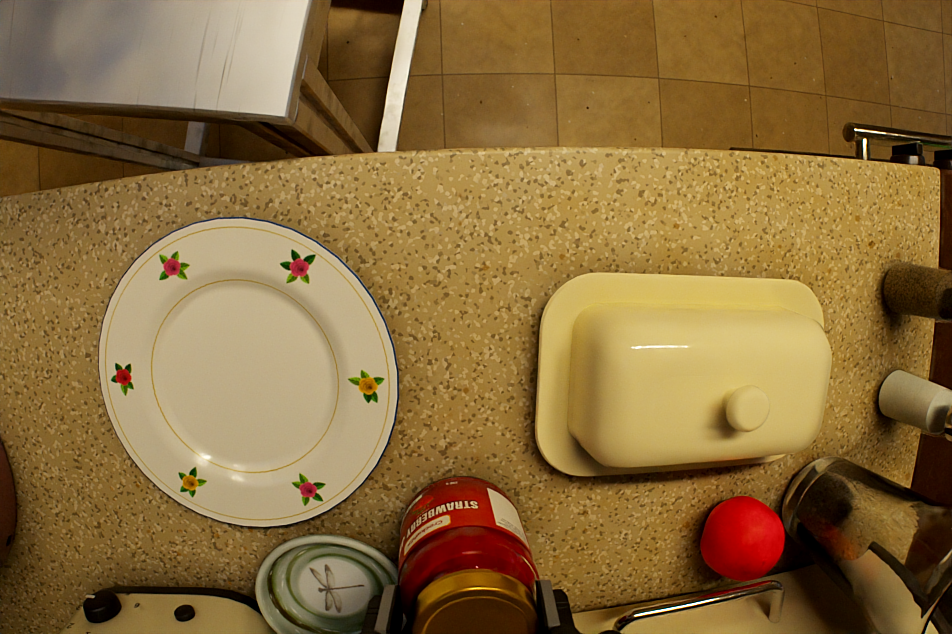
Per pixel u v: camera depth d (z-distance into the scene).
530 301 0.313
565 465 0.314
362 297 0.287
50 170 1.068
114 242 0.281
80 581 0.309
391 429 0.299
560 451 0.316
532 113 1.180
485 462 0.325
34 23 0.225
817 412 0.279
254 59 0.245
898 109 1.277
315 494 0.301
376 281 0.302
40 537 0.301
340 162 0.290
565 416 0.319
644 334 0.262
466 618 0.225
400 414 0.315
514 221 0.305
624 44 1.176
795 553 0.366
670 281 0.303
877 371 0.350
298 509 0.301
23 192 1.066
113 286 0.284
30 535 0.300
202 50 0.241
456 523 0.264
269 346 0.293
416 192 0.297
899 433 0.362
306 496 0.301
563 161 0.303
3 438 0.288
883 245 0.335
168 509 0.308
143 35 0.235
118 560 0.310
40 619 0.310
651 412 0.266
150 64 0.238
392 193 0.295
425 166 0.295
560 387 0.315
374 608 0.236
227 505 0.297
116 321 0.273
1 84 0.228
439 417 0.318
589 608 0.351
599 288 0.304
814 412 0.278
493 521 0.270
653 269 0.318
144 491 0.305
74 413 0.292
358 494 0.320
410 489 0.323
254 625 0.296
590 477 0.334
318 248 0.280
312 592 0.318
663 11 1.172
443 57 1.140
